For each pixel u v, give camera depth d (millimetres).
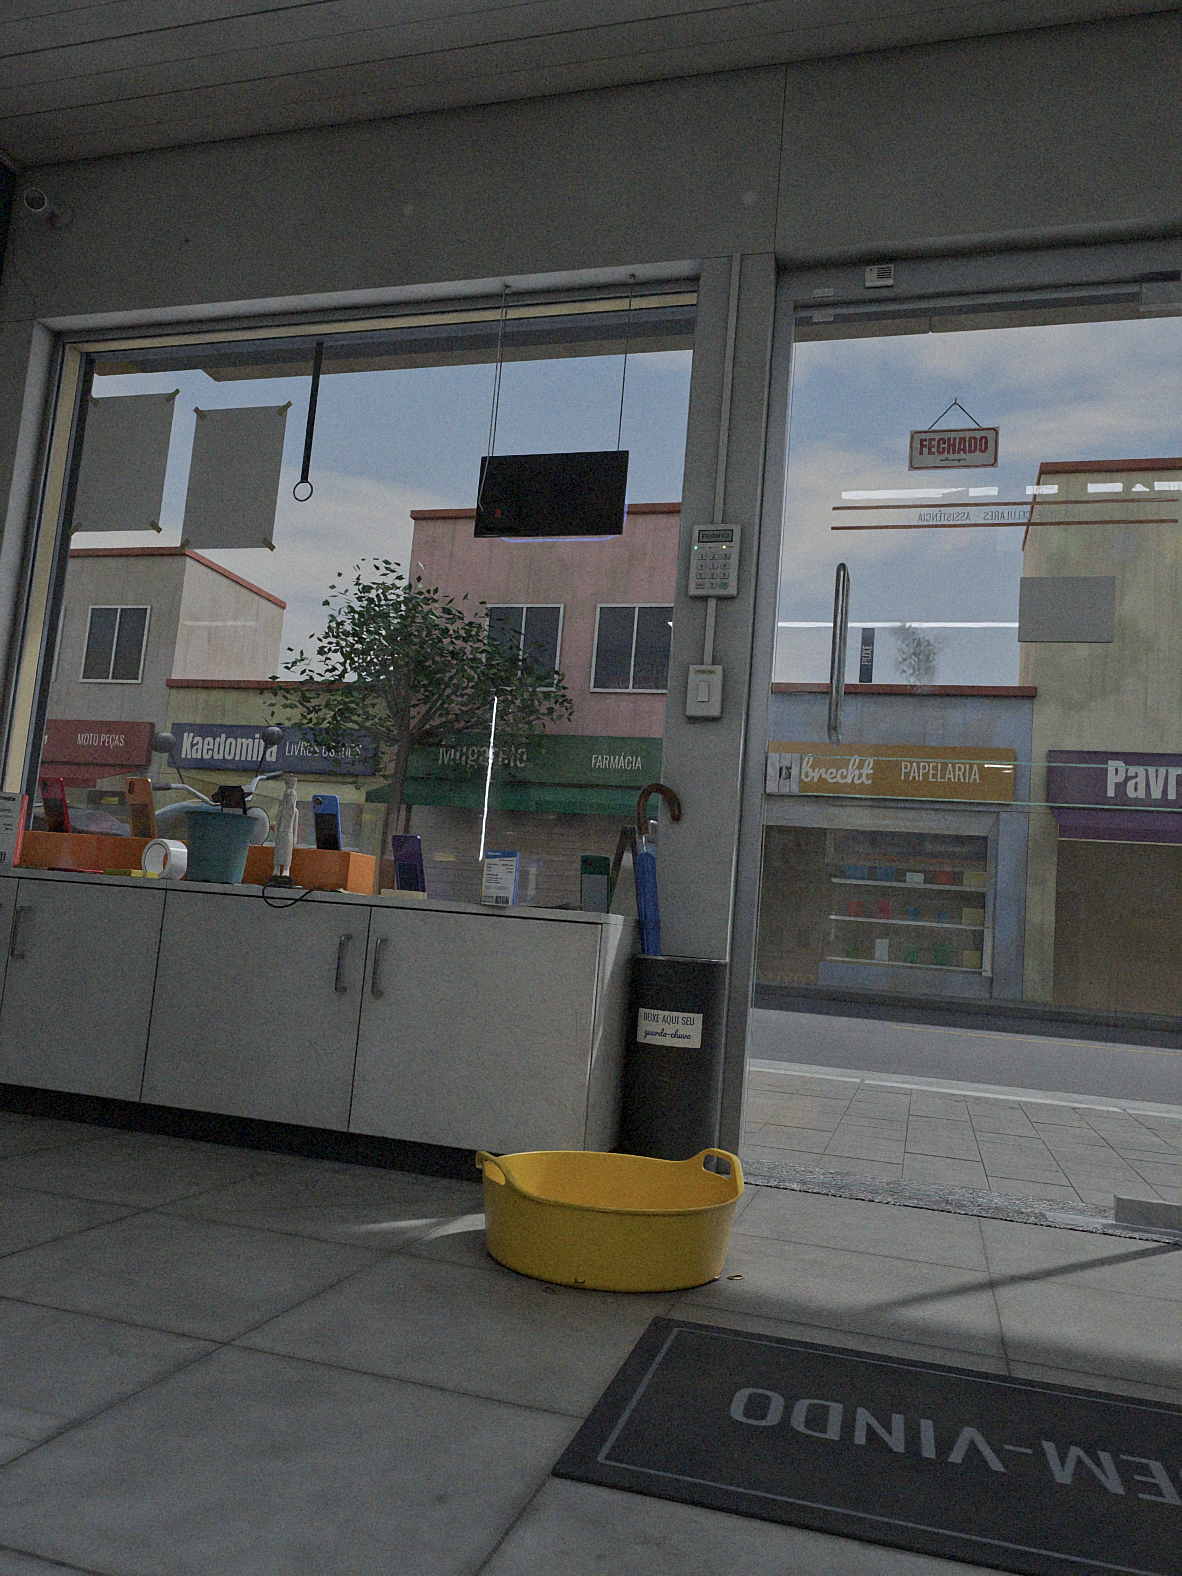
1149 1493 1155
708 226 2859
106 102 3204
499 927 2323
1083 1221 2404
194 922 2521
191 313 3323
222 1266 1651
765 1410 1284
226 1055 2456
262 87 3093
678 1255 1698
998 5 2635
